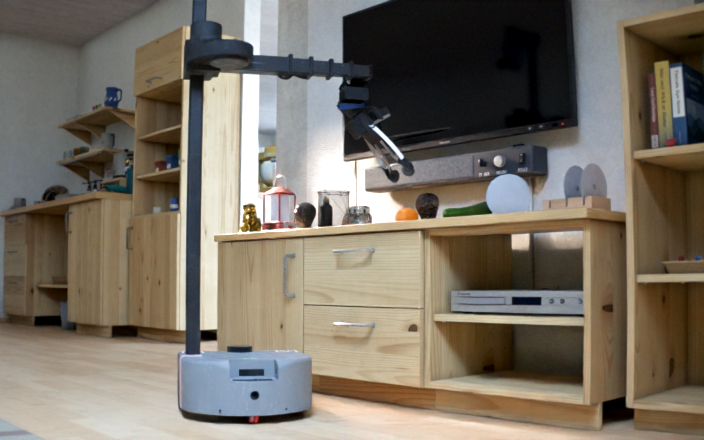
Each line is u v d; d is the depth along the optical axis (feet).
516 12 7.625
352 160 9.335
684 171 6.397
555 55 7.277
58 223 19.113
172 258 14.330
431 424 6.254
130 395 7.694
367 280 7.346
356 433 5.897
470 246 7.276
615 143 7.047
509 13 7.689
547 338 7.503
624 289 6.073
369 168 8.993
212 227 14.765
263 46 21.961
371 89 9.111
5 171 19.869
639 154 5.738
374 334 7.246
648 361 5.822
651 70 6.112
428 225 6.780
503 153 7.617
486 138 7.863
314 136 10.208
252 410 6.188
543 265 7.581
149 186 15.945
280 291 8.295
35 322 20.219
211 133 14.841
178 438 5.611
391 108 8.859
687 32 5.854
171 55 14.747
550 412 6.058
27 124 20.332
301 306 8.032
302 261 8.051
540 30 7.409
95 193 15.279
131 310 15.441
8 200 19.898
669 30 5.834
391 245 7.139
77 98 21.292
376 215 9.311
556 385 6.378
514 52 7.633
